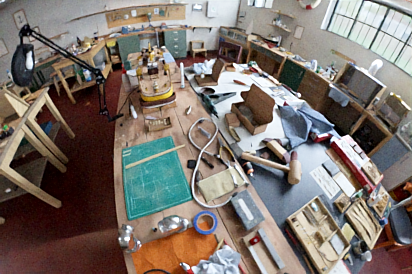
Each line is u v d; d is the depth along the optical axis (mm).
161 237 433
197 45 3876
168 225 371
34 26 1232
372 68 1296
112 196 1174
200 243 441
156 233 438
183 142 716
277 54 2317
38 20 1217
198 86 1136
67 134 1421
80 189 1129
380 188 683
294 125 936
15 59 207
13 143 536
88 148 1459
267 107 797
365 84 1432
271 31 2839
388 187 1268
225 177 619
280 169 673
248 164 665
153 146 673
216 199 554
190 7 2924
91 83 2024
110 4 1997
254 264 412
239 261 404
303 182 672
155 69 665
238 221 508
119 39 2438
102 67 2383
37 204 869
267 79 1395
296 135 878
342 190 659
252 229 493
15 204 746
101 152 1459
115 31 2527
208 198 548
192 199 539
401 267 829
